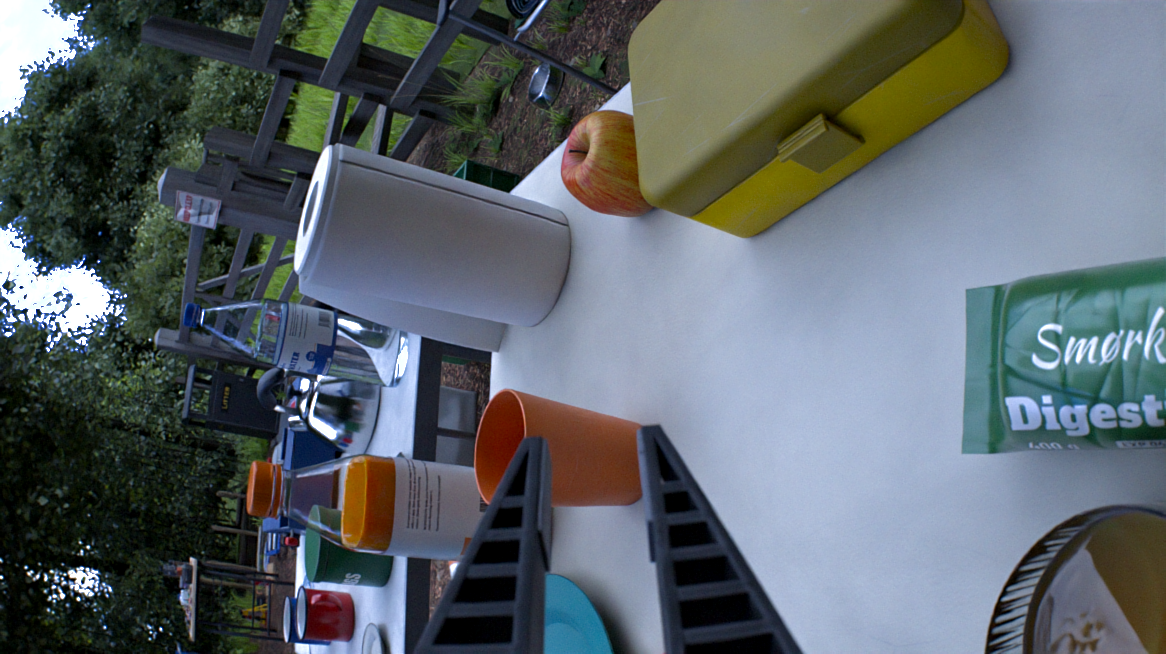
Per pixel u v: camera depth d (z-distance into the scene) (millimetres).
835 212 377
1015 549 247
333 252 541
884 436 322
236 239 11630
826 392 361
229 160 3438
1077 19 249
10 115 12377
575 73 1804
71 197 12328
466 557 130
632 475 463
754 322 419
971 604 258
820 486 351
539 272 618
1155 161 214
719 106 353
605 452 452
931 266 316
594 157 495
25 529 5279
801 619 339
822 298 375
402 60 3410
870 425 331
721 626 109
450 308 621
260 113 14289
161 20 2507
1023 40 278
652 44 422
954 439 287
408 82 2921
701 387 449
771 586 363
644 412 496
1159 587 148
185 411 6259
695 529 133
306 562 905
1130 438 177
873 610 303
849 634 311
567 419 446
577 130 523
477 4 2498
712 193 384
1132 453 210
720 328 444
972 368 257
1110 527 169
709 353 449
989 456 270
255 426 6569
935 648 267
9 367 6030
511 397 468
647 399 496
